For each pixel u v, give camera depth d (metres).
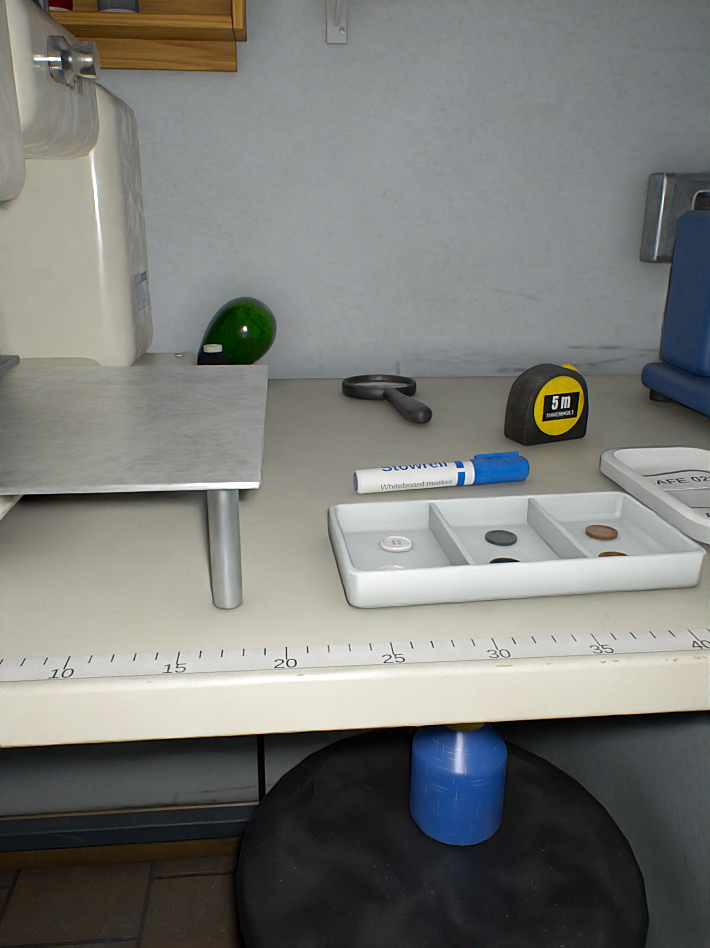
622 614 0.395
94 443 0.418
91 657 0.353
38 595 0.410
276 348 0.950
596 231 0.939
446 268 0.937
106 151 0.651
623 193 0.928
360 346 0.959
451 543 0.437
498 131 0.891
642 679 0.359
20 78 0.456
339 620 0.388
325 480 0.587
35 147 0.528
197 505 0.536
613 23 0.865
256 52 0.842
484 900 0.570
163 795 1.155
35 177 0.645
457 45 0.858
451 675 0.349
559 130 0.897
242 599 0.401
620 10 0.862
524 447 0.673
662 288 0.970
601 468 0.598
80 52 0.497
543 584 0.407
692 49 0.882
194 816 1.071
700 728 0.577
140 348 0.744
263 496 0.554
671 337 0.812
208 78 0.846
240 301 0.875
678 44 0.879
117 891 1.130
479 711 0.356
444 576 0.396
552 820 0.645
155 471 0.375
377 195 0.902
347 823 0.640
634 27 0.869
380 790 0.677
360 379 0.895
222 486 0.361
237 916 1.092
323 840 0.623
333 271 0.926
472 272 0.942
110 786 1.141
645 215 0.934
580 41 0.868
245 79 0.850
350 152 0.884
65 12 0.749
